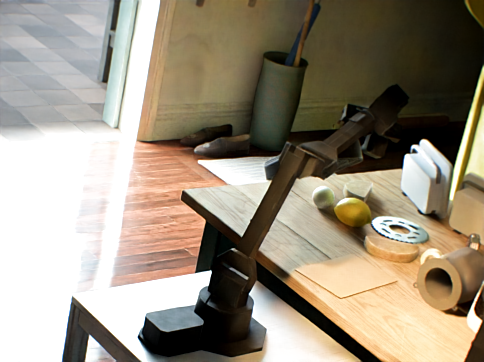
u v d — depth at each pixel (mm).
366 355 2646
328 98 5984
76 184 4842
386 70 6129
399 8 5969
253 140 5626
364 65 6022
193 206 3038
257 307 2715
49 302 3933
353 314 2622
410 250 2925
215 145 5413
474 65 6500
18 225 4404
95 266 4226
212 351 2493
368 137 2697
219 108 5590
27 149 5076
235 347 2515
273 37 5592
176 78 5384
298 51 5406
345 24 5813
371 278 2798
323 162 2496
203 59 5419
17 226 4395
